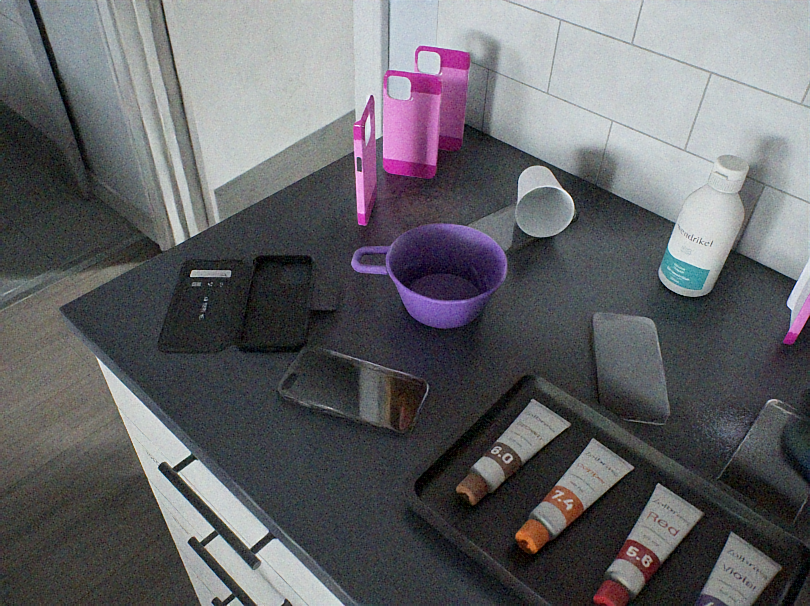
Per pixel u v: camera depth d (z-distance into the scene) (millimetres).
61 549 1529
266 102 2163
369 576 561
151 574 1494
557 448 648
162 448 843
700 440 663
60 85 2205
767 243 832
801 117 735
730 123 791
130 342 737
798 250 810
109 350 728
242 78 2041
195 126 1988
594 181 961
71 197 2460
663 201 902
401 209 915
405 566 568
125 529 1567
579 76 895
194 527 964
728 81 769
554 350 742
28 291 2109
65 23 1940
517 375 687
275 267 823
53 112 2191
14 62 2211
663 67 812
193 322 755
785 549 577
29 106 2327
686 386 711
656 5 781
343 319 768
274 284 802
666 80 817
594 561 570
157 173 2020
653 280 826
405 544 582
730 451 655
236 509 736
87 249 2259
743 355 743
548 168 993
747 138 786
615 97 875
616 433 651
